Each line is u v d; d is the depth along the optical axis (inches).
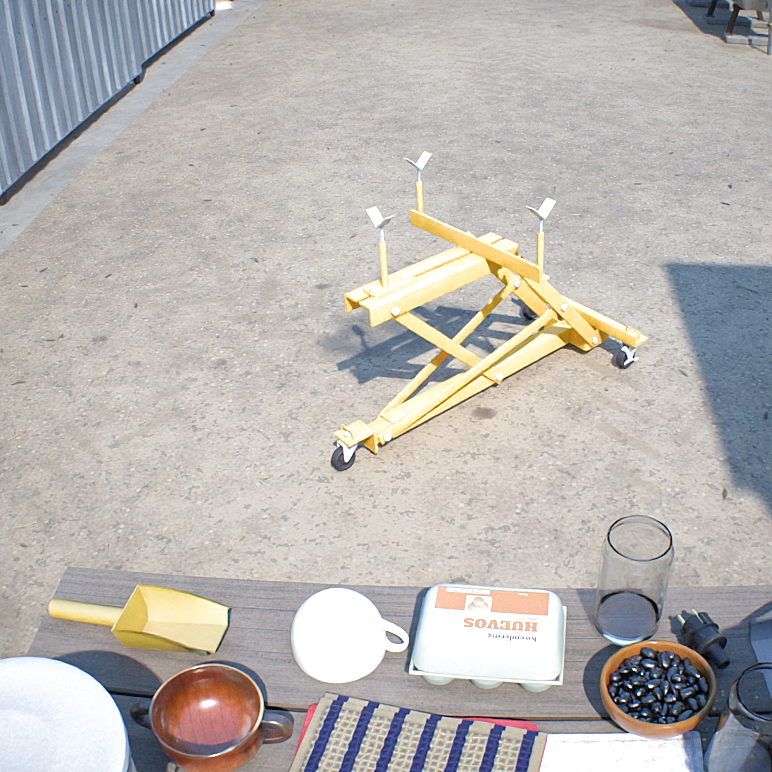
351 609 37.11
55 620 40.26
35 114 179.08
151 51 251.31
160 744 32.27
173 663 38.12
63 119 192.47
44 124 181.96
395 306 89.92
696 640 36.06
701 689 33.55
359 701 35.64
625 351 108.73
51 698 27.70
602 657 37.21
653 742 33.23
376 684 36.87
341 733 34.26
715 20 267.40
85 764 25.58
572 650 37.66
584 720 34.76
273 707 36.31
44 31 177.17
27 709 27.29
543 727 34.54
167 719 34.30
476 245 95.56
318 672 36.76
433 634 35.44
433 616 36.21
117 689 37.00
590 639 38.07
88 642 39.15
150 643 37.40
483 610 36.31
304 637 36.68
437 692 36.36
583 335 109.32
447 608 36.52
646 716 32.67
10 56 165.74
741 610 38.55
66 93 190.87
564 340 112.63
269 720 32.92
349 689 36.72
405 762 33.01
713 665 36.23
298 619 37.33
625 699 33.30
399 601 40.64
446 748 33.41
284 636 39.24
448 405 103.37
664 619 38.60
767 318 118.23
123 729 26.67
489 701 35.81
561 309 104.14
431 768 32.72
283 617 40.16
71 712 27.24
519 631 35.27
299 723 35.38
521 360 108.62
